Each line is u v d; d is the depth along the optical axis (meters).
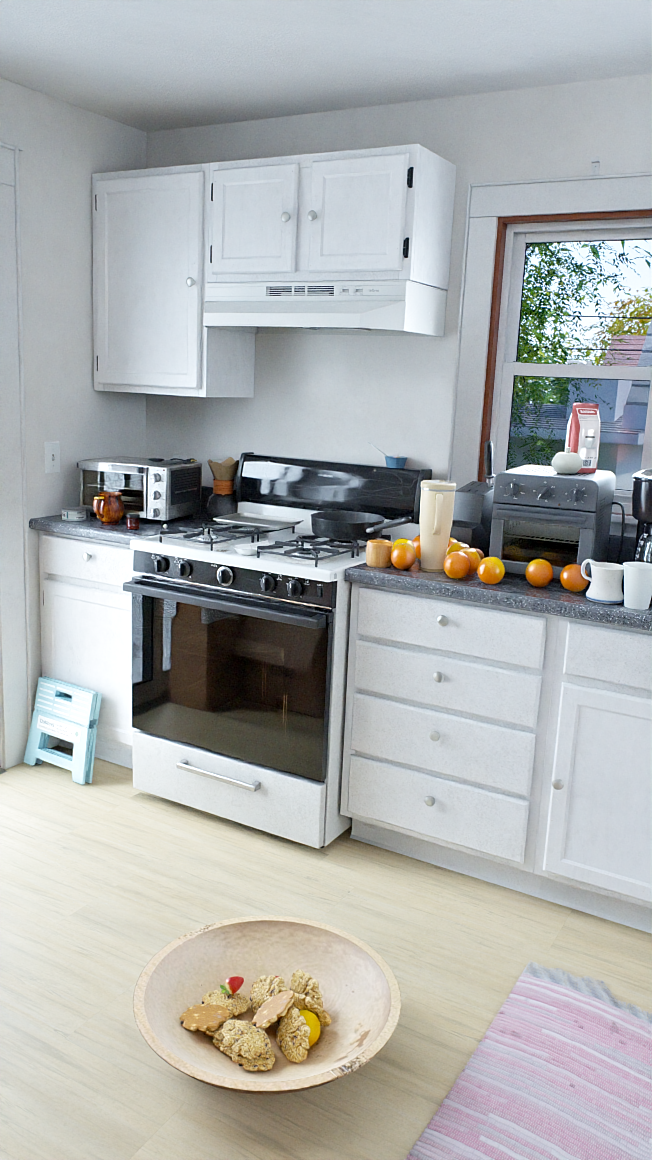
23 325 3.193
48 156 3.183
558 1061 2.033
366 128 3.123
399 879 2.762
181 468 3.355
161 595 2.921
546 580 2.537
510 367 3.056
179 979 2.108
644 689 2.368
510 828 2.598
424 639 2.639
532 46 2.494
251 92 3.010
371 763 2.797
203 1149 1.768
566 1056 2.048
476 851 2.687
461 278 3.013
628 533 2.886
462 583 2.577
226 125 3.392
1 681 3.319
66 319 3.358
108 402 3.603
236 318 2.981
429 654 2.653
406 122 3.050
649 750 2.372
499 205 2.921
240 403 3.557
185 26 2.463
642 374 2.853
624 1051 2.074
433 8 2.272
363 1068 1.995
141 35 2.544
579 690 2.434
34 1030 2.065
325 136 3.203
